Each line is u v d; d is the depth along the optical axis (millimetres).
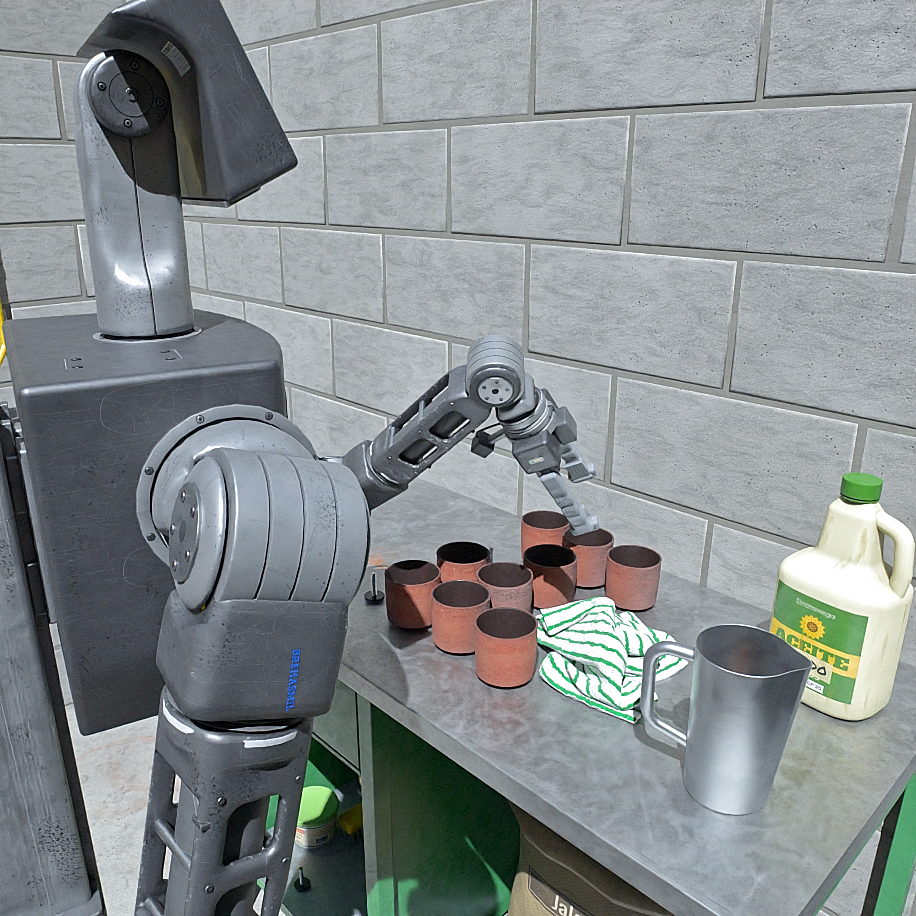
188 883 460
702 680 799
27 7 1900
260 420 541
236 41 511
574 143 1281
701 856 771
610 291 1296
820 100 1003
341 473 479
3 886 625
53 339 605
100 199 565
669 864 762
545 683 1043
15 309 2048
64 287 2120
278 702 455
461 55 1408
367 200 1680
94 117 548
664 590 1283
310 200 1823
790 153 1044
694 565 1300
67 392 475
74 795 667
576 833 820
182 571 443
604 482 1397
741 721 780
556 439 984
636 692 985
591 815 823
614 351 1317
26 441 475
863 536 927
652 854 774
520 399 931
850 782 866
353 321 1813
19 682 587
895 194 966
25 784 611
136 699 572
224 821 459
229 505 429
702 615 1208
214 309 2270
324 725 1224
